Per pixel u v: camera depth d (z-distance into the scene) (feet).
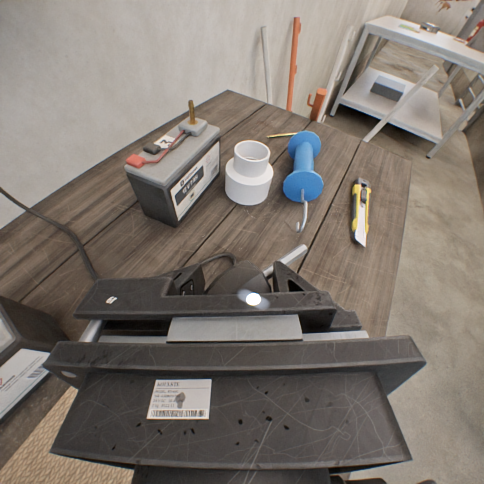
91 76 0.998
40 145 0.961
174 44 1.296
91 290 0.239
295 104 4.139
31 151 0.939
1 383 0.501
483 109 8.026
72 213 1.053
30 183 1.003
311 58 3.590
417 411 3.009
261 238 1.075
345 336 0.202
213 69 1.727
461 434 2.849
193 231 1.060
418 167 6.755
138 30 1.063
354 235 1.106
